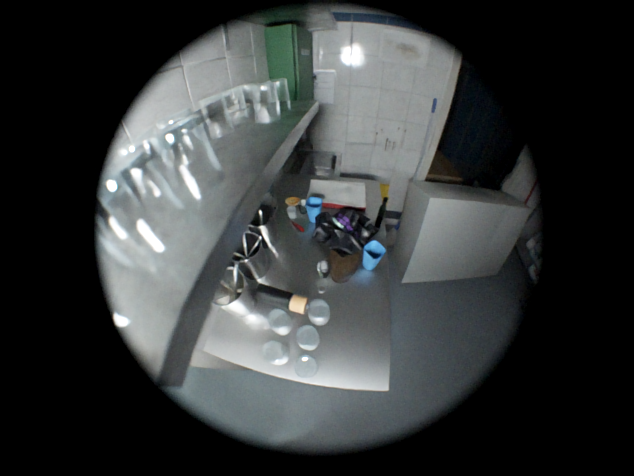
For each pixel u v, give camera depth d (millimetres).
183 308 103
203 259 129
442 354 1094
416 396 919
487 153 2619
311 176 1044
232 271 518
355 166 1432
